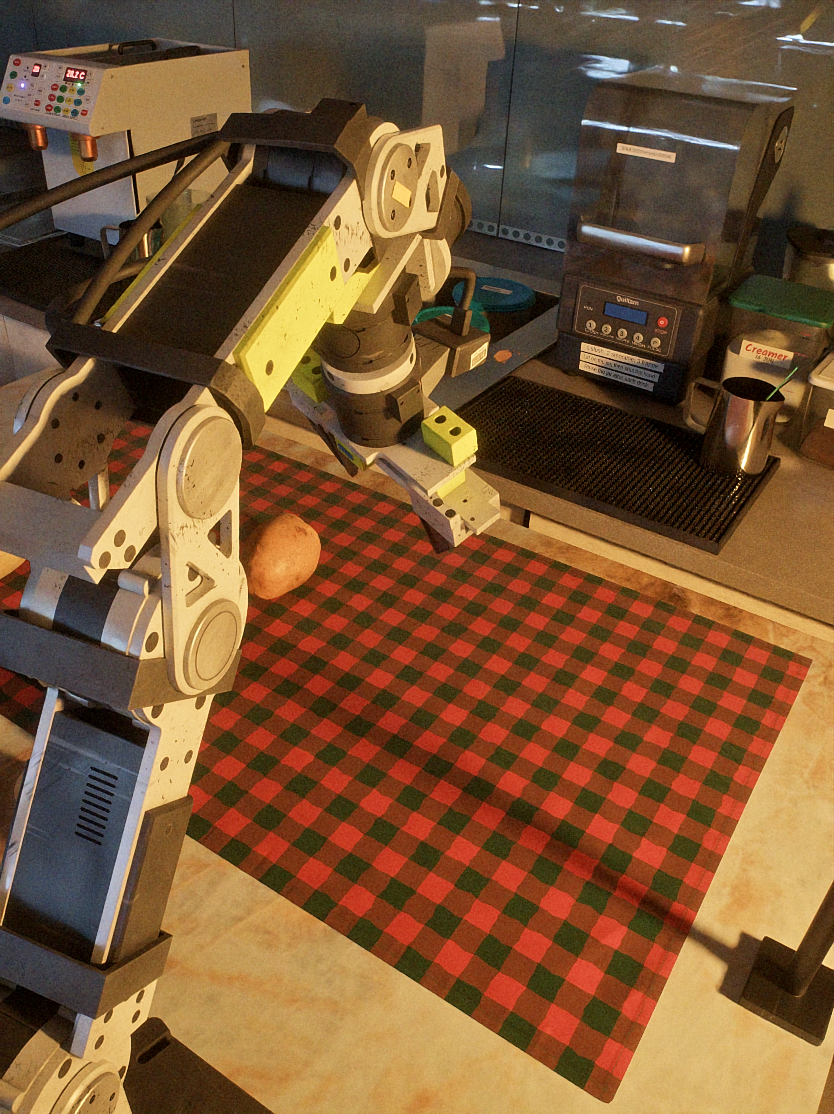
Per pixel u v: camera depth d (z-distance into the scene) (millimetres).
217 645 405
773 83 1654
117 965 406
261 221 419
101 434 397
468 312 621
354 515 1163
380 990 662
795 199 1727
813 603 1063
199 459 352
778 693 931
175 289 399
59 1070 396
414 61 2021
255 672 925
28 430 359
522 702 906
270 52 2214
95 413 390
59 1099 400
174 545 358
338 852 756
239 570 426
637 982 674
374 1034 636
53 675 375
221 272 402
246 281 396
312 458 1275
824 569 1101
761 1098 609
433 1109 597
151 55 1812
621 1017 652
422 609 1017
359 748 849
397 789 812
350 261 443
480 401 1397
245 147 444
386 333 524
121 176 434
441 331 632
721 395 1209
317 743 852
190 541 367
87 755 413
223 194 430
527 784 823
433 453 591
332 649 957
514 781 825
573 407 1391
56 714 419
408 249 511
